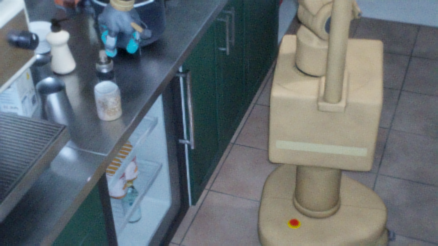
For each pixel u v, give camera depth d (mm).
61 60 2124
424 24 4068
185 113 2521
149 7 2154
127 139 1962
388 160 3161
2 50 1521
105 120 1972
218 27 2636
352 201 2594
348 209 2563
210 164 2922
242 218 2901
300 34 2137
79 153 1865
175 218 2677
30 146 1768
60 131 1754
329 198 2482
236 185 3056
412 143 3249
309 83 2135
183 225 2878
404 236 2807
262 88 3624
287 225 2507
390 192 3001
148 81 2121
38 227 1659
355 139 2148
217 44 2666
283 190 2648
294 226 2500
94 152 1867
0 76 1533
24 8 1571
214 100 2802
